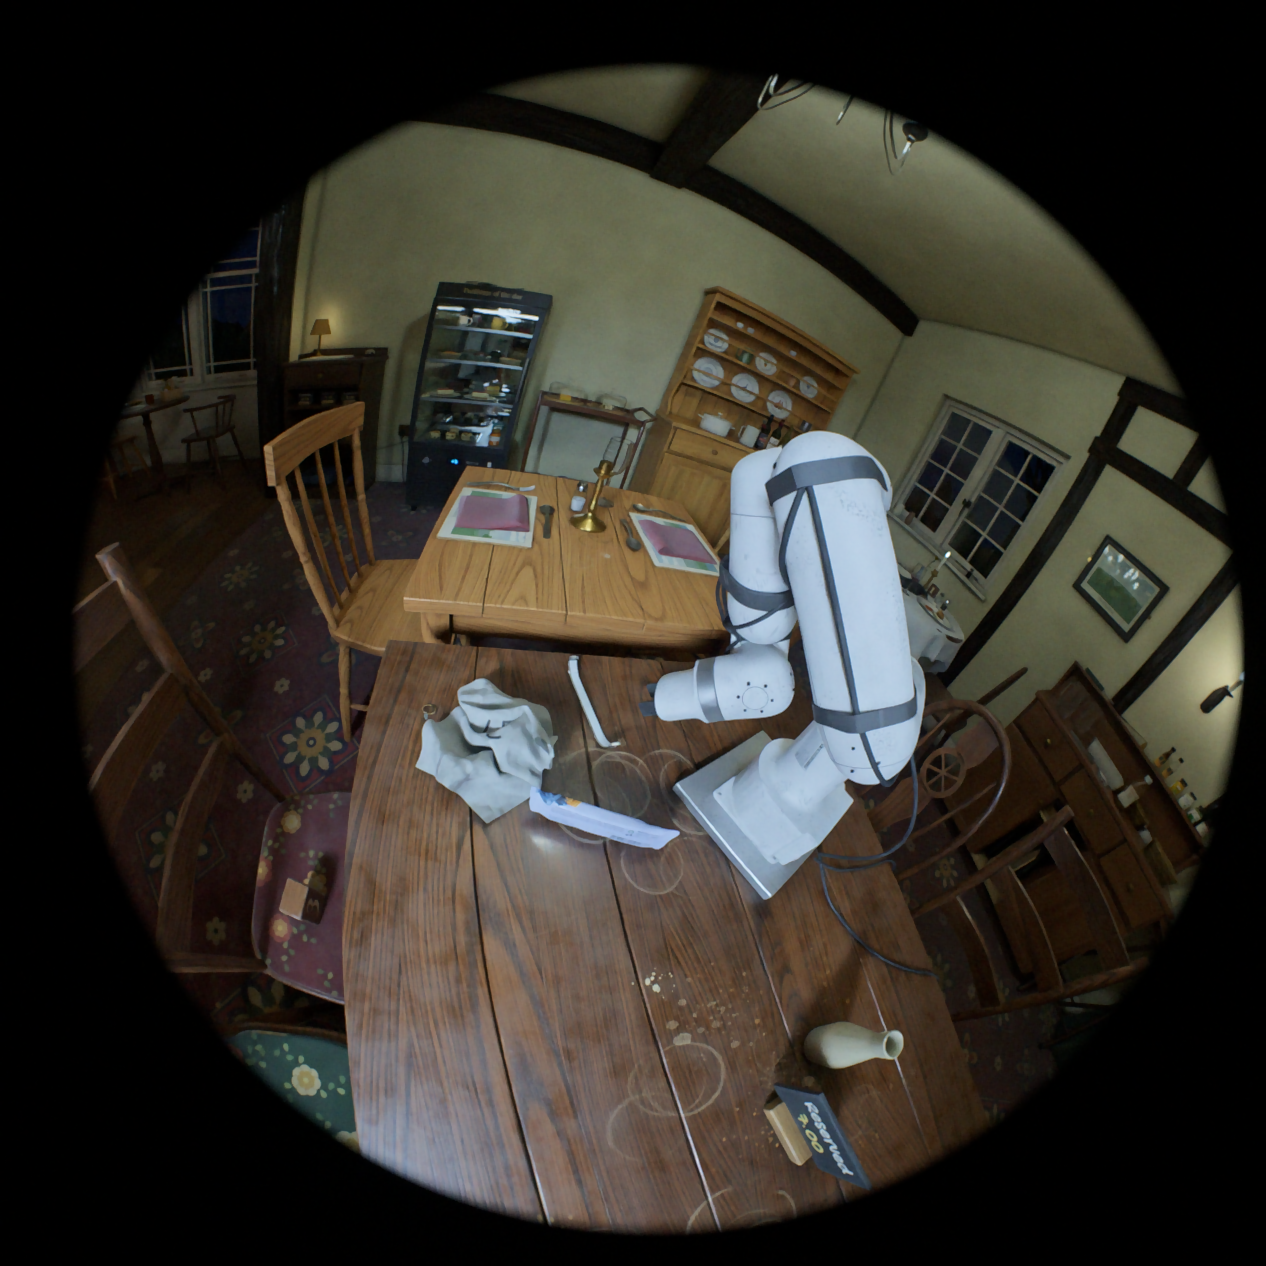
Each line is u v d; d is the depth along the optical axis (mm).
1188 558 585
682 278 1733
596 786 453
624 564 860
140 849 309
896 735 230
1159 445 613
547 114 634
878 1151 128
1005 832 1234
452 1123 116
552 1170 106
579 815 367
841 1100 189
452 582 623
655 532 996
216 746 285
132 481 994
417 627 872
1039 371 1170
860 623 221
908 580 1831
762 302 1922
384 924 236
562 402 1972
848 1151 106
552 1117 150
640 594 792
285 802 436
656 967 305
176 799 472
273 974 235
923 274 1283
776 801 409
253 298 982
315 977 267
